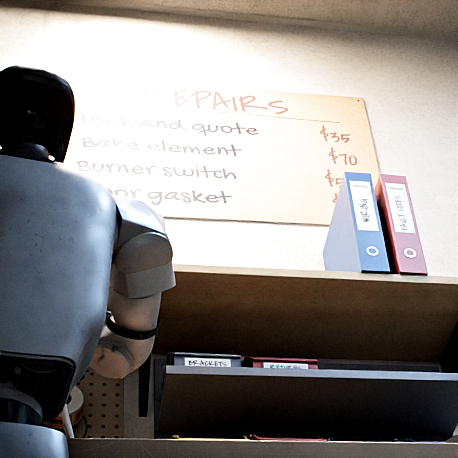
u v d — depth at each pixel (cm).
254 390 216.6
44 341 113.3
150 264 135.7
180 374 210.2
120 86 294.5
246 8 323.7
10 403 109.0
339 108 306.2
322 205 278.6
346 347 243.8
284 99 304.2
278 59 316.7
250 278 224.0
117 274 137.2
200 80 303.5
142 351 146.0
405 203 245.9
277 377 214.4
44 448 105.5
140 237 132.9
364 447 140.2
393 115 309.6
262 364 217.1
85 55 301.2
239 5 322.6
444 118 313.2
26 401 110.6
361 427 230.1
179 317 230.1
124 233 132.3
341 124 301.7
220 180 277.6
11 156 129.1
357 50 327.1
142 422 225.7
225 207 271.5
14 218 121.6
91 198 128.0
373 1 327.0
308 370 216.6
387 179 250.1
